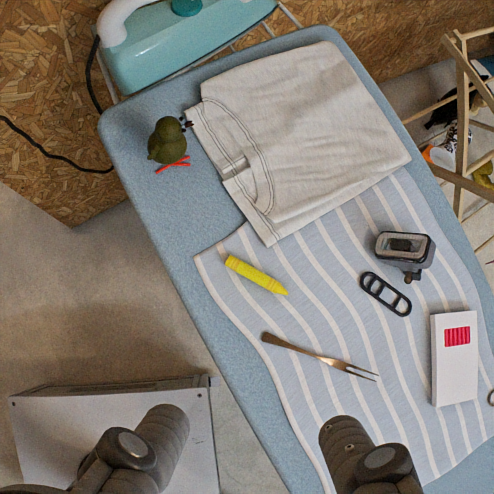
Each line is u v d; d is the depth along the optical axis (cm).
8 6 42.7
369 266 51.2
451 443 48.5
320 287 50.5
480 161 74.7
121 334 133.8
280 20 81.1
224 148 51.8
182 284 49.7
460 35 53.4
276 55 52.9
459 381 48.2
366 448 10.6
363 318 50.2
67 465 96.8
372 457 9.5
